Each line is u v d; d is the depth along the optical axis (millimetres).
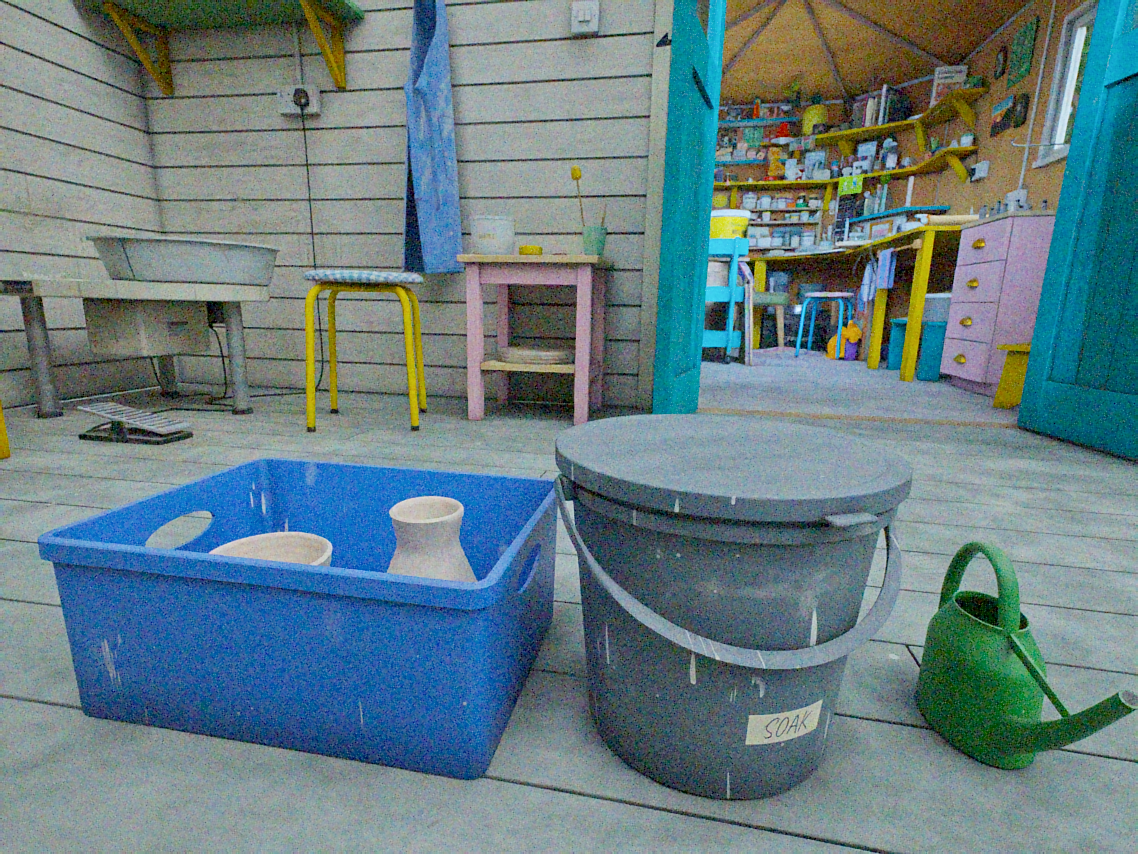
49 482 1201
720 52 1830
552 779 479
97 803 454
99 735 522
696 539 403
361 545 754
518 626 545
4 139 1860
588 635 515
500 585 452
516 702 563
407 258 2142
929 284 4493
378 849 418
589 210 2055
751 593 407
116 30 2185
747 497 375
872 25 4069
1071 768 508
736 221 3644
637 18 1911
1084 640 702
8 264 1885
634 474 417
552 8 1955
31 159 1933
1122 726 561
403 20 2056
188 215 2364
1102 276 1637
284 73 2176
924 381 3096
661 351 1576
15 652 640
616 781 479
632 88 1953
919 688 576
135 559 485
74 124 2056
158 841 424
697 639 411
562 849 420
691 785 463
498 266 1788
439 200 1939
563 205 2069
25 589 773
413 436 1652
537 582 609
